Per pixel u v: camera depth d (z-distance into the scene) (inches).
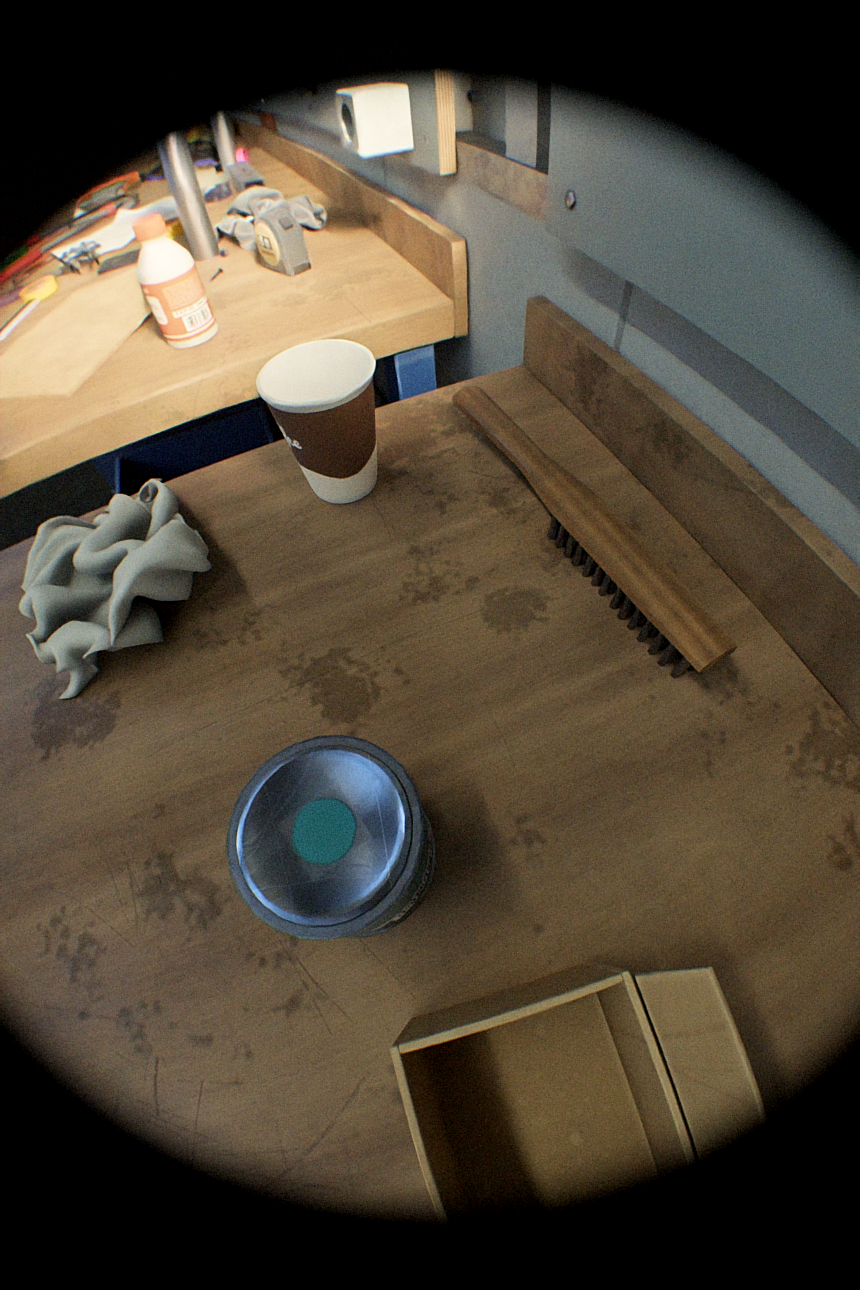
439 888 9.36
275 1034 8.22
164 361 19.95
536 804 10.03
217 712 11.51
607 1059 7.64
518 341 18.90
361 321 20.20
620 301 13.06
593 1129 7.09
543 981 7.89
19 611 13.52
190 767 10.87
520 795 10.14
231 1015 8.40
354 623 12.52
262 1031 8.25
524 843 9.67
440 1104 7.47
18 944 9.03
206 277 24.38
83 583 13.61
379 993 8.51
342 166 26.73
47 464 18.85
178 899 9.48
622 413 13.98
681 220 9.23
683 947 8.53
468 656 11.84
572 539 12.54
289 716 11.35
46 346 21.94
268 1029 8.27
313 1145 7.27
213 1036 8.22
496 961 8.67
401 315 20.39
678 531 13.36
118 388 19.21
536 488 12.84
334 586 13.14
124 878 9.71
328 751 8.00
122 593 10.96
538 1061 7.72
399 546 13.70
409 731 10.99
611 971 6.69
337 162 27.45
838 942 8.23
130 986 8.66
